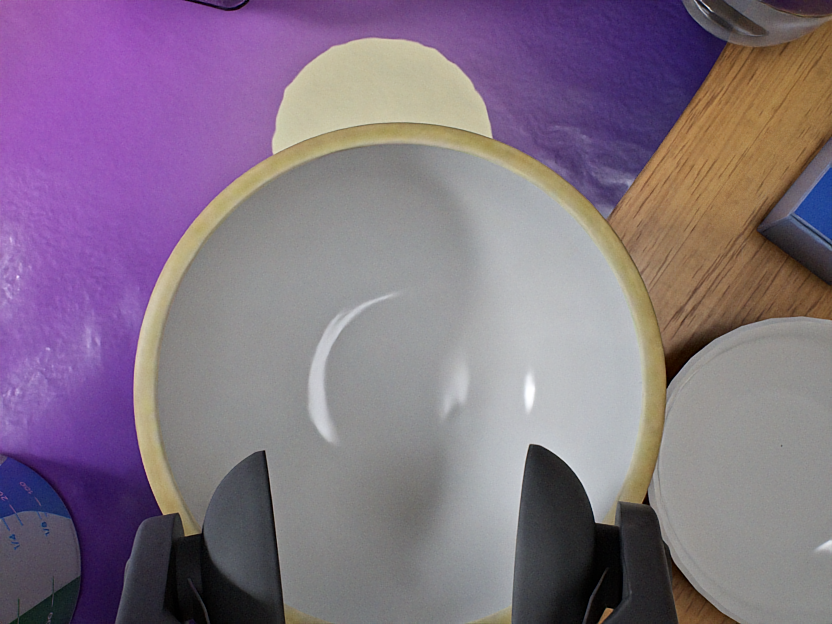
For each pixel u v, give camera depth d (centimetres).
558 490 10.2
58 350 24.0
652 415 16.7
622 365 18.0
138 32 25.3
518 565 9.4
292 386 22.1
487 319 22.4
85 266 24.3
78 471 23.5
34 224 24.5
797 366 22.6
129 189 24.6
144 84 25.0
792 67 25.0
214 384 19.8
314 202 19.8
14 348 24.0
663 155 24.7
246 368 21.0
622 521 10.3
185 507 16.5
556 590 9.5
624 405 17.7
